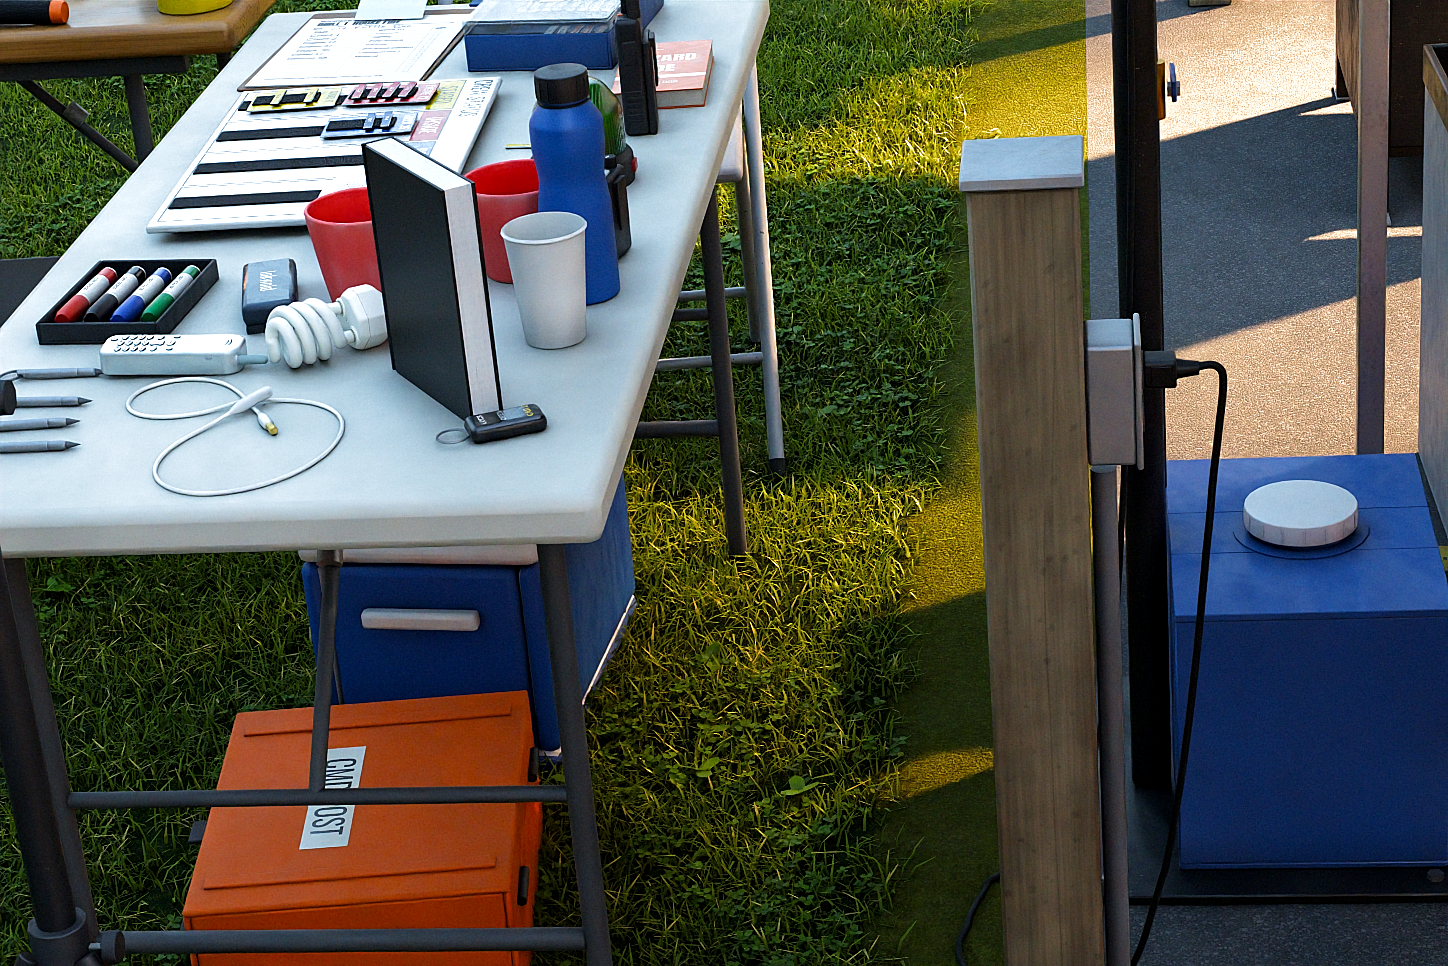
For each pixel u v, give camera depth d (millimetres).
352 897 2946
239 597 3960
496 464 2478
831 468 4177
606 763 3477
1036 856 2634
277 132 3296
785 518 4041
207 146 3277
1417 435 4122
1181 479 3315
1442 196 3740
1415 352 4386
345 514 2433
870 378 4460
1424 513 3188
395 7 3756
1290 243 4833
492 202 2815
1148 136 2989
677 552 3973
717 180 4007
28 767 2280
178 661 3805
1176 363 2460
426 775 3154
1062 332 2417
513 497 2418
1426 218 3890
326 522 2437
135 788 3516
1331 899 3090
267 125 3329
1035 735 2581
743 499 4108
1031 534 2499
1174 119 5456
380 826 3067
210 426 2598
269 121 3342
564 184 2745
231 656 3806
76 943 2345
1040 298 2407
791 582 3864
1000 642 2546
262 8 3975
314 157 3202
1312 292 4633
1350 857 3123
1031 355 2429
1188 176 5168
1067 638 2537
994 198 2375
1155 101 2983
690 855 3277
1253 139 5317
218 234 3069
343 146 3236
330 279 2820
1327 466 3314
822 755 3452
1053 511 2487
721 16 3654
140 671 3789
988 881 3175
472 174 2882
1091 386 2449
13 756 2273
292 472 2490
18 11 3871
